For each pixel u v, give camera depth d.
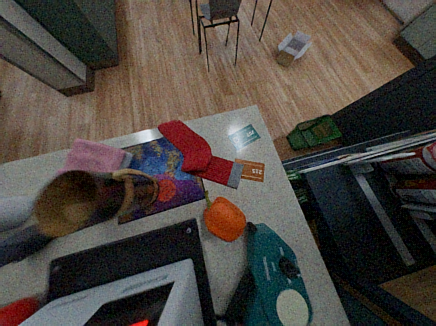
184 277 0.167
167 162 0.274
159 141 0.288
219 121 0.304
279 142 1.268
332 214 0.297
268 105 1.395
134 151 0.282
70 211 0.143
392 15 1.816
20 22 0.935
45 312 0.170
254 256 0.190
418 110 0.740
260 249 0.191
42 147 1.273
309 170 0.327
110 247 0.220
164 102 1.418
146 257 0.215
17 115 1.384
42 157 0.281
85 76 1.405
